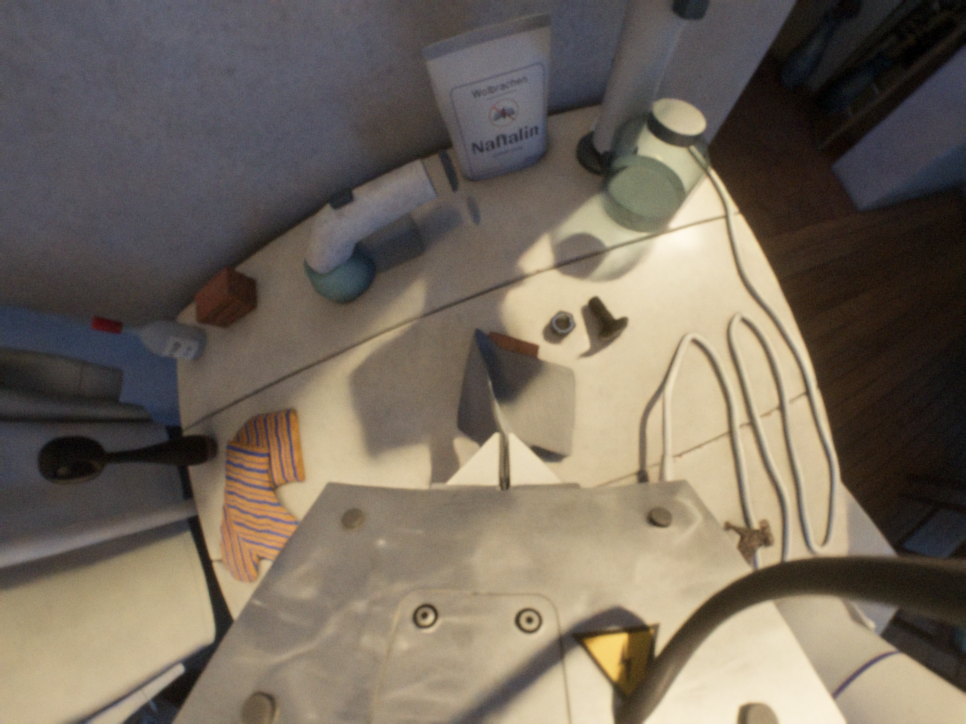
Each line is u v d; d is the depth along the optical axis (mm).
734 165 924
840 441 738
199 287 311
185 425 287
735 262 204
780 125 894
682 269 212
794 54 718
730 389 190
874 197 680
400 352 243
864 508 674
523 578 52
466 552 58
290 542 58
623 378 211
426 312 244
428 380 236
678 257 213
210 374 285
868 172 656
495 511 69
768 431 185
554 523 64
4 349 115
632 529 60
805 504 165
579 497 72
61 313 192
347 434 243
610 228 225
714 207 211
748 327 197
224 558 247
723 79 221
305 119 187
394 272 253
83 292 196
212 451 262
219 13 83
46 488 139
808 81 841
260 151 194
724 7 134
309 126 195
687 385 202
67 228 131
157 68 89
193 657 528
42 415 151
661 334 210
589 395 214
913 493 610
